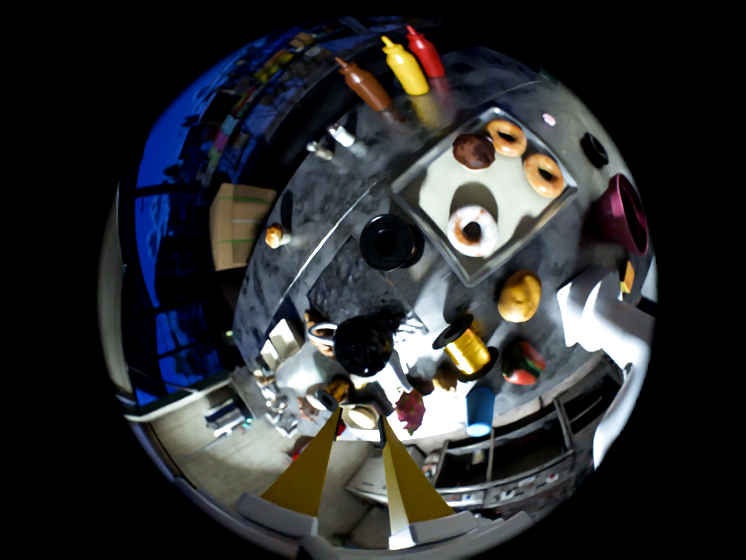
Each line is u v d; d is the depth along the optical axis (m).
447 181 0.265
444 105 0.213
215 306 2.888
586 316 0.131
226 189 1.099
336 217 0.392
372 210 0.348
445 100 0.205
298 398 0.561
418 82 0.177
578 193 0.124
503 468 0.795
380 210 0.341
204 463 0.398
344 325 0.310
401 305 0.360
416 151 0.277
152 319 4.179
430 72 0.164
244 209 1.339
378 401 0.446
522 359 0.210
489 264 0.263
